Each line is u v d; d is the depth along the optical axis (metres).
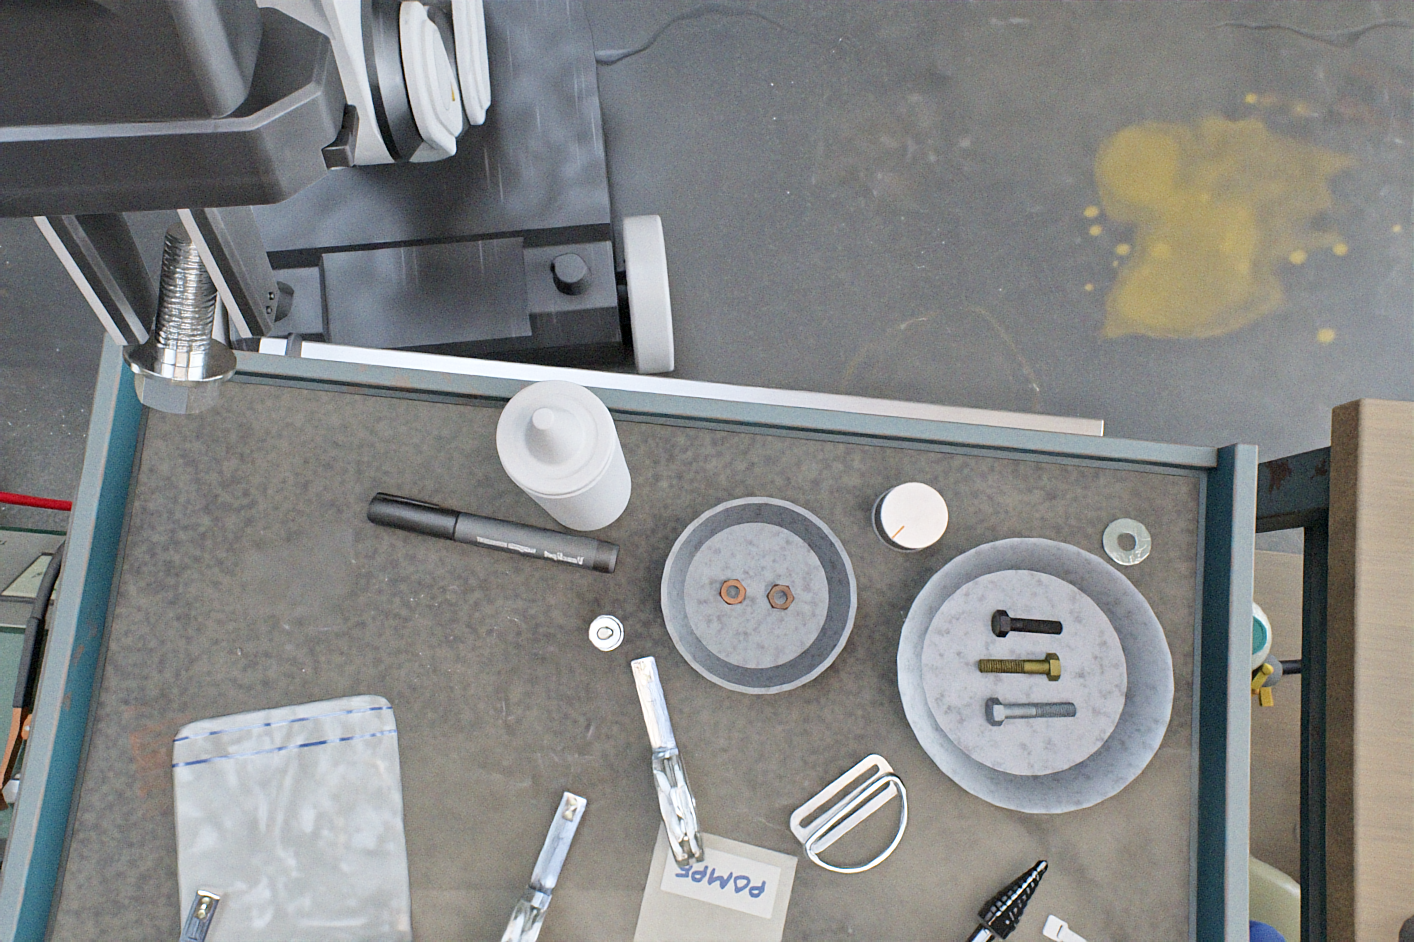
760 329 1.614
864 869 0.633
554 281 1.399
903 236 1.631
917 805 0.643
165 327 0.359
